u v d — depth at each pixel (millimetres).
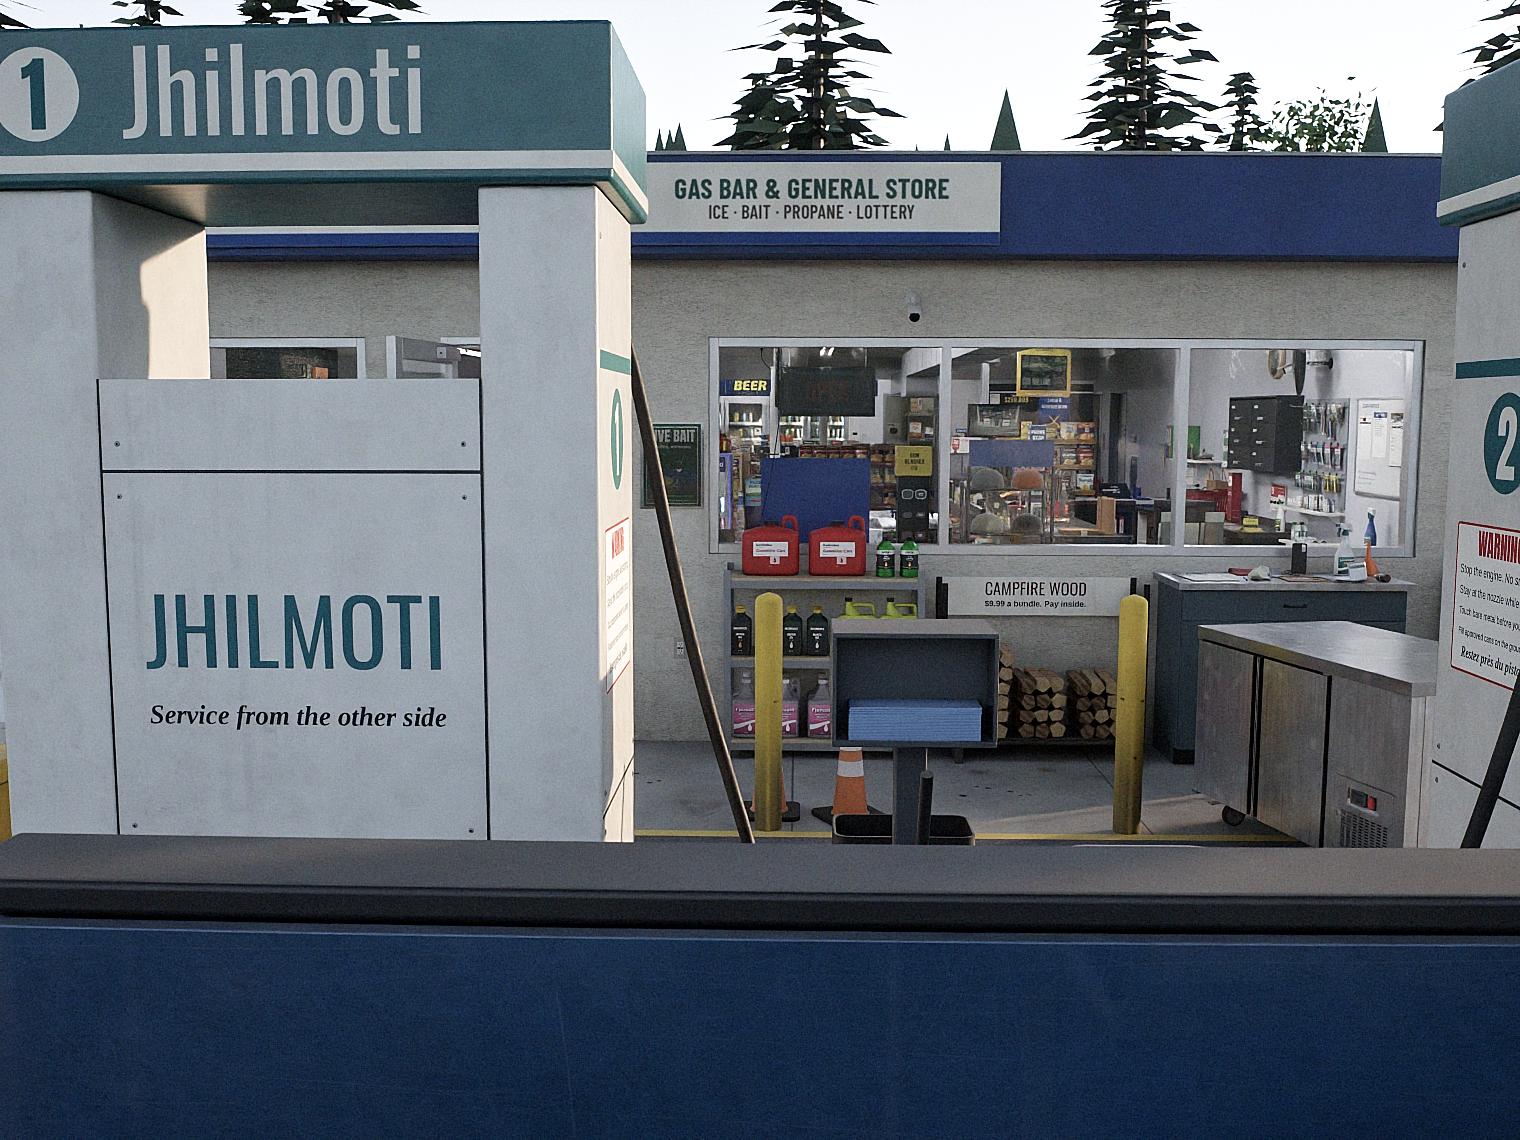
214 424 2509
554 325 2473
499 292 2470
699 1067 1115
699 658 3107
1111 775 7147
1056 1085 1109
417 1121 1127
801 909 1120
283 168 2425
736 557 7785
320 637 2545
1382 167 7176
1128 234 7248
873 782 7005
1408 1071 1100
